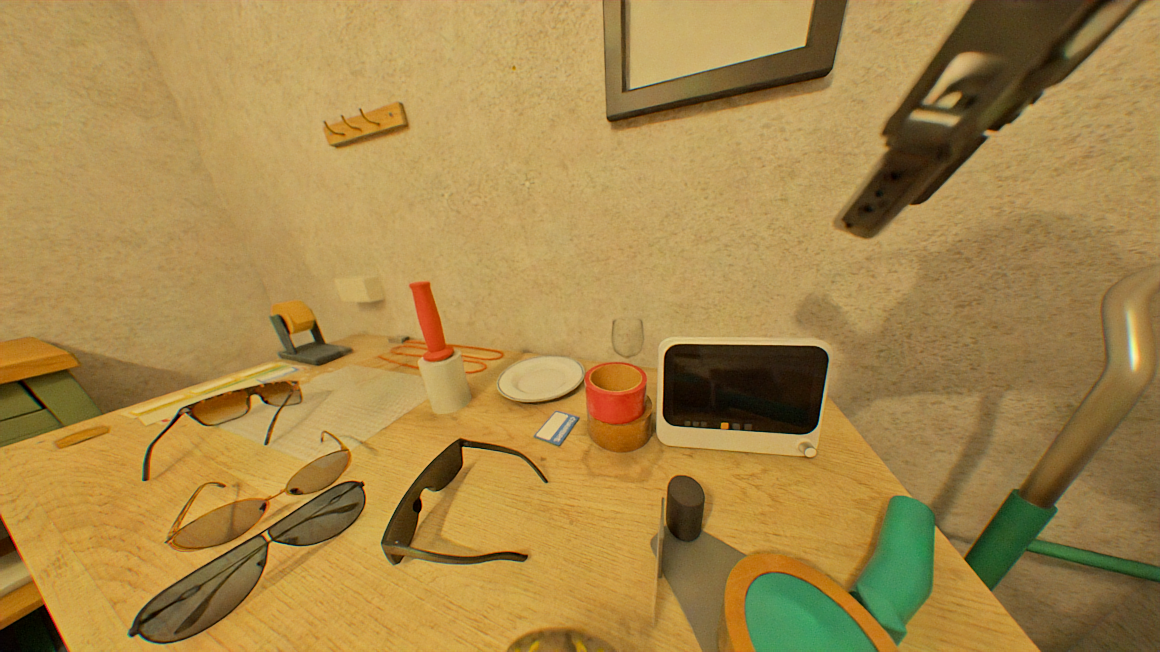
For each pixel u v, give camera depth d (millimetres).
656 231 513
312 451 413
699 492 257
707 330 542
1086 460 233
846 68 360
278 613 230
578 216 556
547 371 602
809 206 421
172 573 264
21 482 387
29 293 721
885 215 131
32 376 540
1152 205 313
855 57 354
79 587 257
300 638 215
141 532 306
